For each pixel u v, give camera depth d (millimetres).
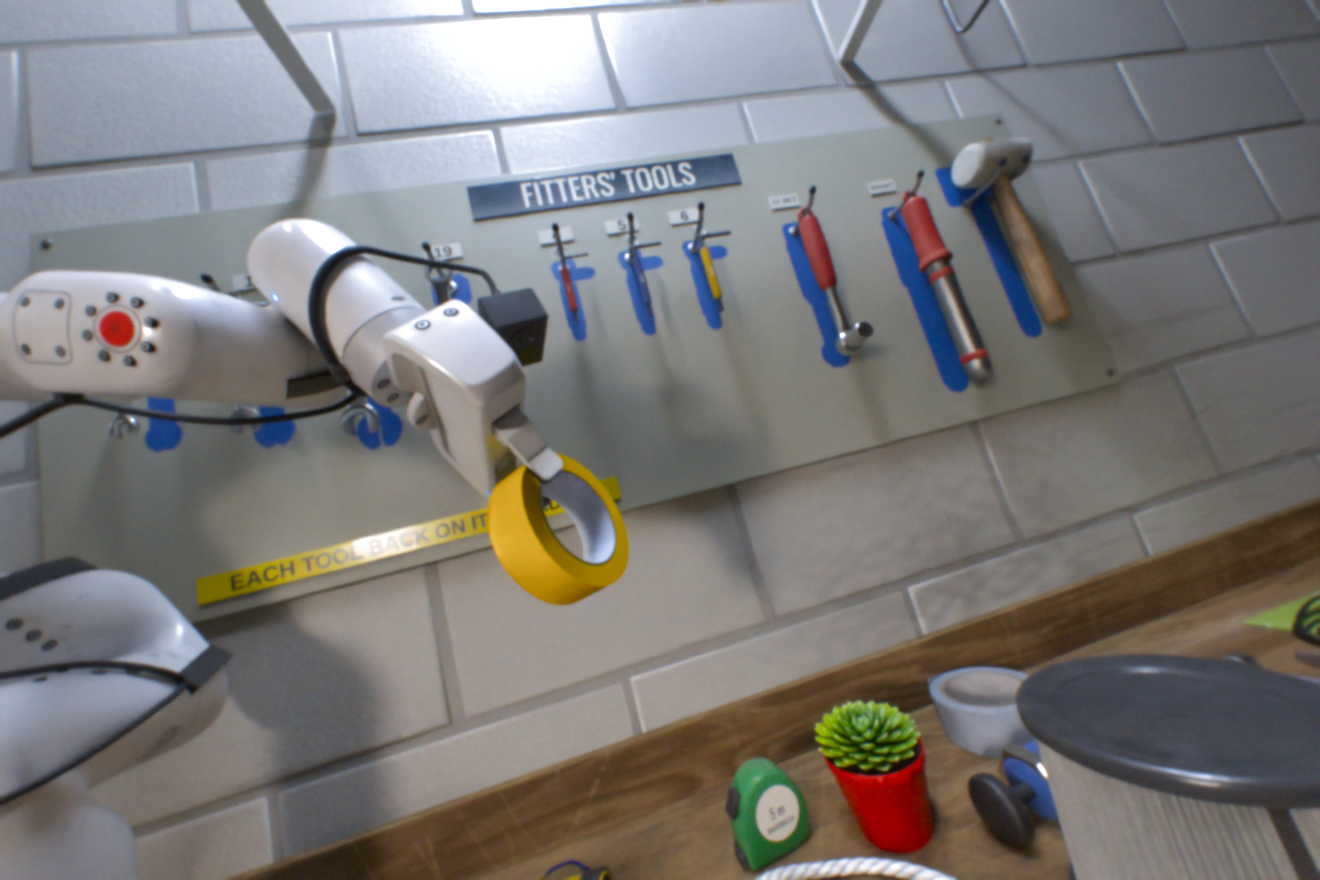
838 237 671
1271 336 757
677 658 539
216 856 446
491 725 500
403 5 668
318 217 576
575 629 530
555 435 560
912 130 729
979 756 434
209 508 496
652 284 617
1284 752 180
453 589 522
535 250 605
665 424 580
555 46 688
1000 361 664
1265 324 758
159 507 490
